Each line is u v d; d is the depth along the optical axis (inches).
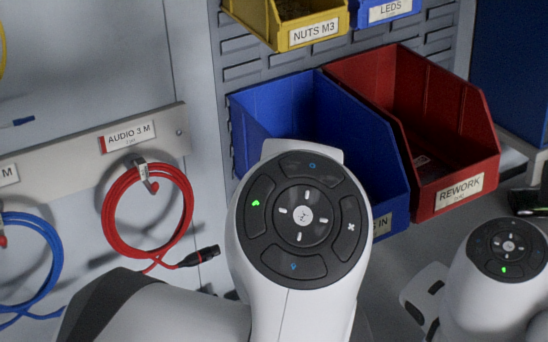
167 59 34.11
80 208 35.33
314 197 12.96
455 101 37.20
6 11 29.25
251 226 12.68
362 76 40.46
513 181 51.30
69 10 30.59
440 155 39.20
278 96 37.95
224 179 39.23
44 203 34.16
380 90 41.73
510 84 42.50
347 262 12.56
